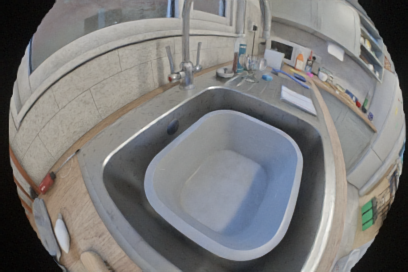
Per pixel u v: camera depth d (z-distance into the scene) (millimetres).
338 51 582
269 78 496
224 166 380
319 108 359
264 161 367
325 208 114
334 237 65
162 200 194
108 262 56
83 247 51
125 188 223
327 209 111
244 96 376
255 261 161
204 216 268
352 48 367
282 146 309
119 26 209
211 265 142
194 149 330
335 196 122
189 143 305
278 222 156
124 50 233
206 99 404
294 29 934
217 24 544
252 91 404
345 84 822
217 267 142
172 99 332
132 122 259
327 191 135
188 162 324
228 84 435
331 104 794
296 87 511
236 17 641
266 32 170
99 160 177
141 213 204
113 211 119
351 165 836
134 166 250
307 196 186
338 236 61
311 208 147
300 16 624
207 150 390
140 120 264
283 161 301
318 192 155
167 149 262
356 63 510
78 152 178
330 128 275
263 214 229
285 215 157
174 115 310
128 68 273
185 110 338
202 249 202
